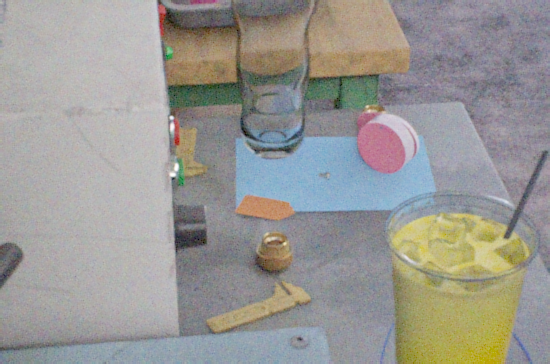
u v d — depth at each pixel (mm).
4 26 942
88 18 954
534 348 960
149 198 880
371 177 1161
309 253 1063
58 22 948
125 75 877
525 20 3317
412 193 1139
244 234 1086
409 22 3304
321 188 1145
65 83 867
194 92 1304
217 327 976
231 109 2533
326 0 1368
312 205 1122
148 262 909
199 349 868
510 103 2941
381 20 1327
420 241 830
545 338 970
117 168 864
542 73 3067
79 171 862
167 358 860
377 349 959
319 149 1203
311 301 1008
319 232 1088
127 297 923
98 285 914
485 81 3031
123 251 901
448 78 3044
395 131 1137
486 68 3088
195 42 1282
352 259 1056
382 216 1109
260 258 1039
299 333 883
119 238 895
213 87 1303
